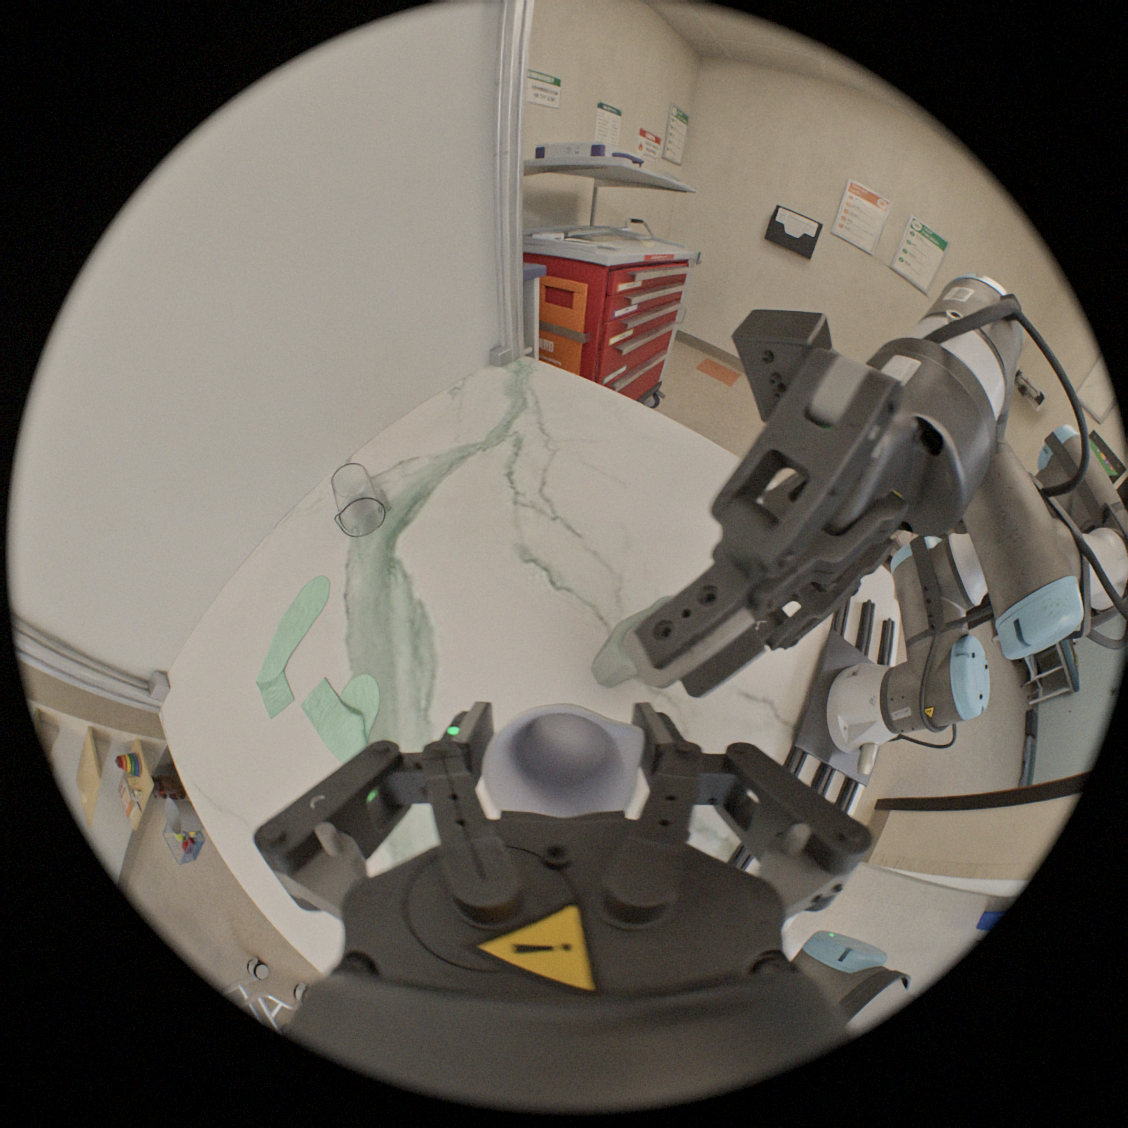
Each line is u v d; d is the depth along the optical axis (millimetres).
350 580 391
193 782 178
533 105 398
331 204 179
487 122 198
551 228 938
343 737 279
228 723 254
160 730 481
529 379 637
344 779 59
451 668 350
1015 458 58
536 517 460
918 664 199
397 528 437
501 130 220
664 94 480
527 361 678
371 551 416
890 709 219
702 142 843
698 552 448
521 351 675
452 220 340
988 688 119
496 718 326
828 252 1038
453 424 553
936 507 68
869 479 66
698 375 2031
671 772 76
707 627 84
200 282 110
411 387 537
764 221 1145
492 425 554
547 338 996
